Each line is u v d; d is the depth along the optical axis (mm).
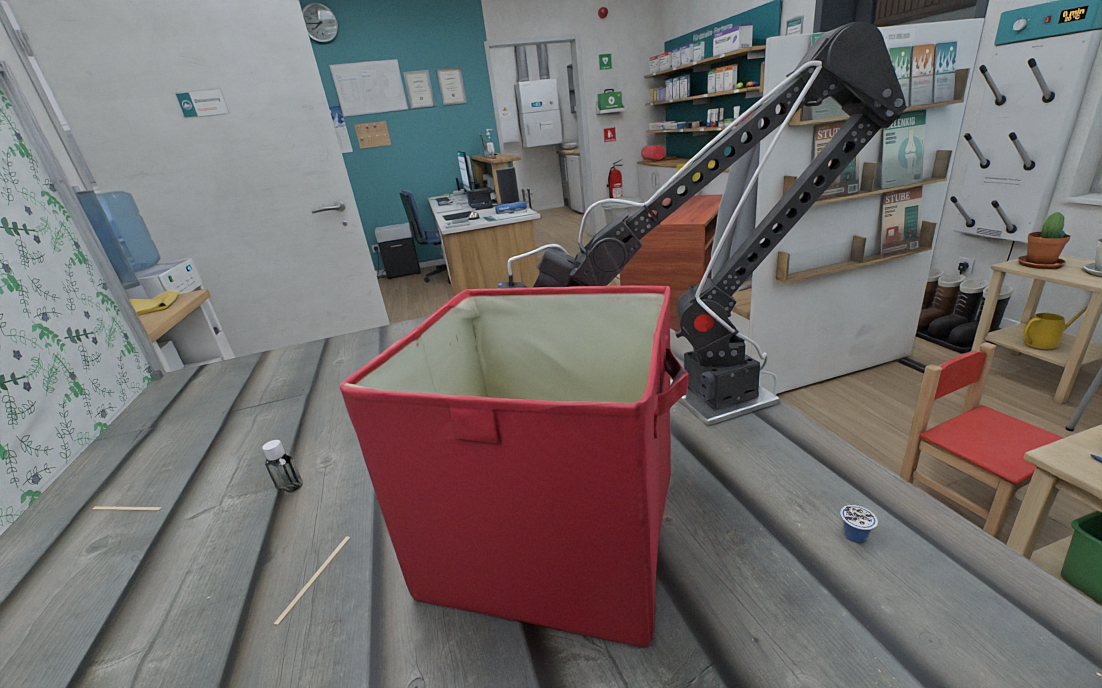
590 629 471
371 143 4768
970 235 2707
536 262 3517
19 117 967
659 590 520
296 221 2412
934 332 2608
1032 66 2096
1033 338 2097
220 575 607
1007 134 2375
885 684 415
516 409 373
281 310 2546
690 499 636
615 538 408
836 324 2222
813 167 678
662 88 5024
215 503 738
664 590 520
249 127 2214
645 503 388
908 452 1605
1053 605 460
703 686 430
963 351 2453
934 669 421
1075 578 1182
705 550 560
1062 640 431
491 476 415
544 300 626
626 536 404
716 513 609
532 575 459
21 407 814
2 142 912
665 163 5004
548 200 8065
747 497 628
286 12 2102
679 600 507
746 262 734
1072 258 2095
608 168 5575
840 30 586
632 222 726
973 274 2737
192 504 742
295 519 685
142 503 758
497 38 4762
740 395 797
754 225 1940
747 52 3793
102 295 1091
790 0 3525
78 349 977
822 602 488
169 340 1765
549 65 7305
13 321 840
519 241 3422
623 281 2809
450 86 4794
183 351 1792
